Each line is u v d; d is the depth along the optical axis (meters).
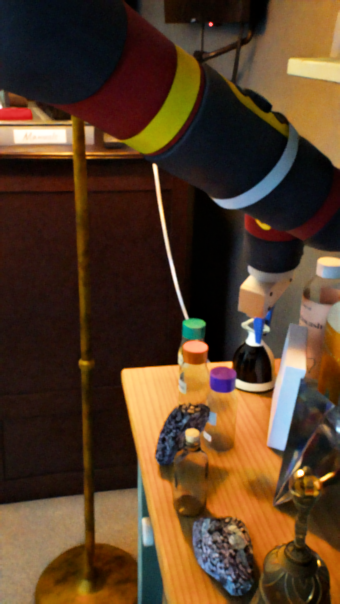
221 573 0.628
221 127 0.513
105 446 1.801
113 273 1.595
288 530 0.702
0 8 0.413
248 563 0.633
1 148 1.436
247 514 0.721
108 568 1.570
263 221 0.622
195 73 0.498
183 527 0.700
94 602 1.486
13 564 1.618
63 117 1.762
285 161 0.560
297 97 1.348
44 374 1.675
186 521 0.708
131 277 1.609
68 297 1.600
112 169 1.484
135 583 1.539
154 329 1.680
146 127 0.492
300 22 1.326
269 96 1.516
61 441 1.767
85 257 1.204
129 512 1.779
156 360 1.720
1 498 1.797
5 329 1.604
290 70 0.835
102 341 1.667
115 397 1.736
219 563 0.630
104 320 1.643
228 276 1.939
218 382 0.786
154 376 0.995
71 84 0.449
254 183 0.559
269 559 0.570
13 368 1.652
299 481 0.541
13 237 1.514
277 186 0.571
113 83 0.458
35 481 1.796
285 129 0.568
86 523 1.460
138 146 0.517
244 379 0.957
